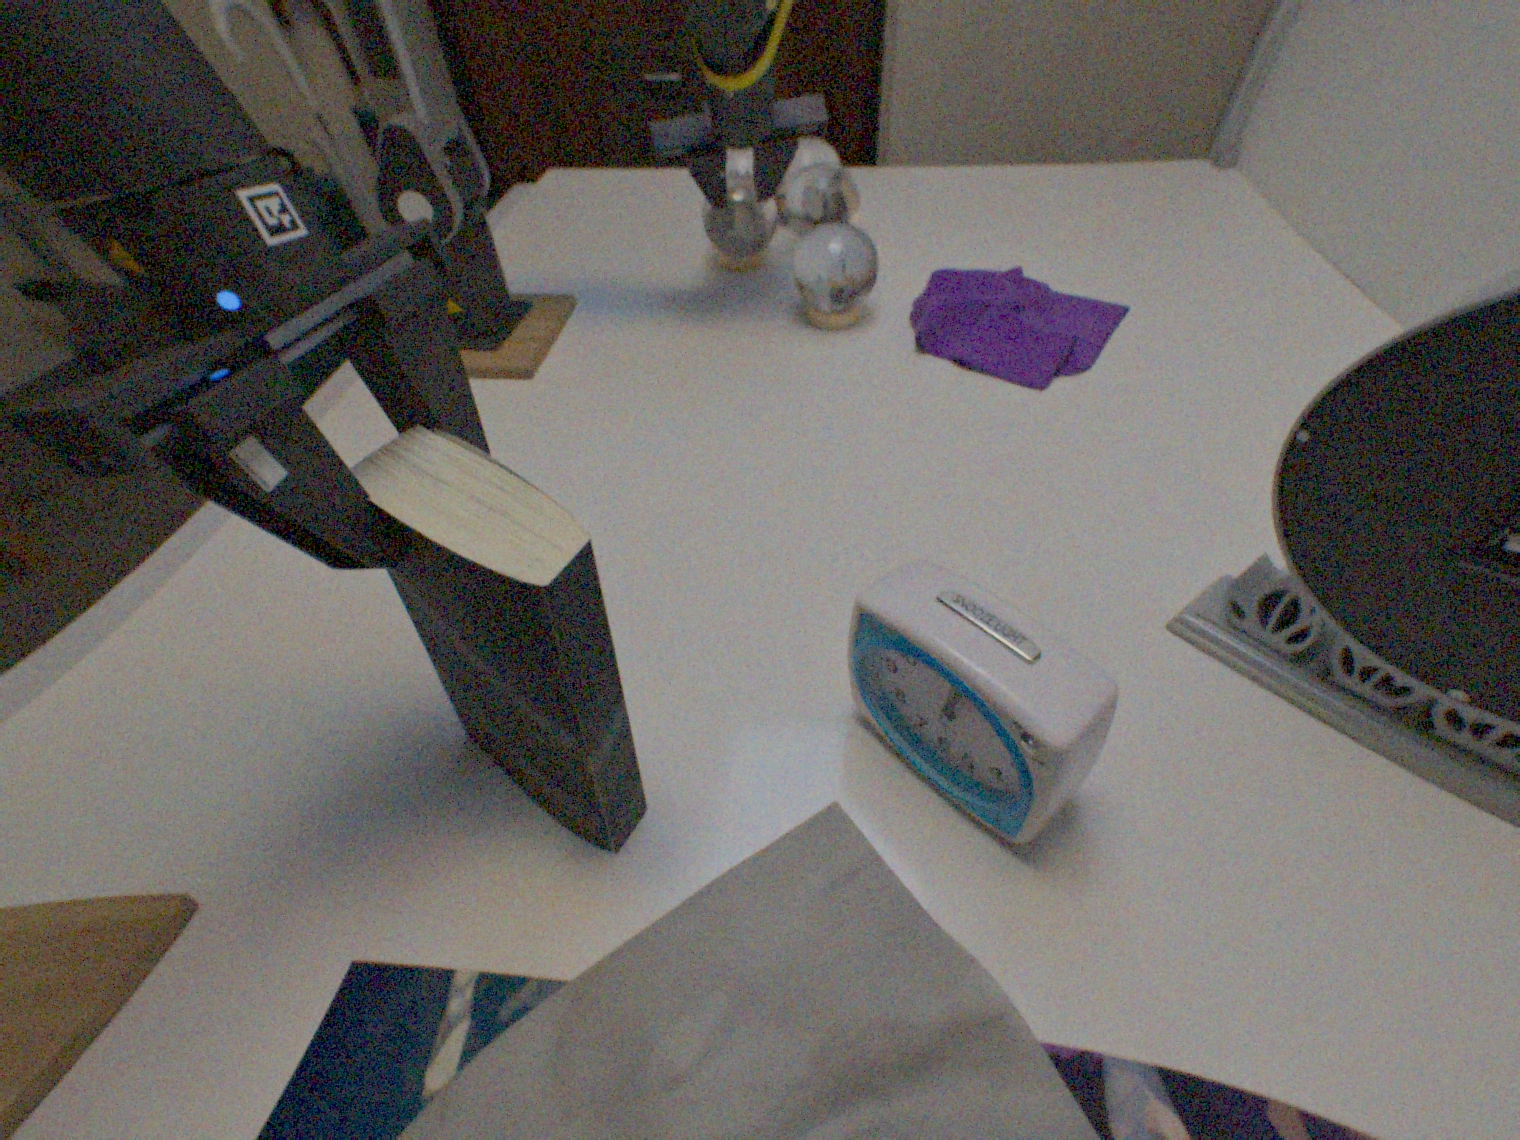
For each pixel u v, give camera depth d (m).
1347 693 0.402
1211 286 0.765
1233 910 0.343
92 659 0.474
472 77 1.734
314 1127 0.305
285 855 0.378
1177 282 0.775
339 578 0.515
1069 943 0.334
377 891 0.363
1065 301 0.752
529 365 0.685
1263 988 0.323
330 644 0.473
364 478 0.301
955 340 0.700
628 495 0.566
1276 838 0.365
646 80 1.615
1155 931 0.337
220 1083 0.318
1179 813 0.374
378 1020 0.325
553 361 0.713
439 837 0.380
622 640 0.465
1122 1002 0.318
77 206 0.247
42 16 0.217
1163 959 0.329
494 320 0.711
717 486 0.570
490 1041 0.317
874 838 0.370
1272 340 0.686
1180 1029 0.312
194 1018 0.334
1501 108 0.653
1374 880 0.353
